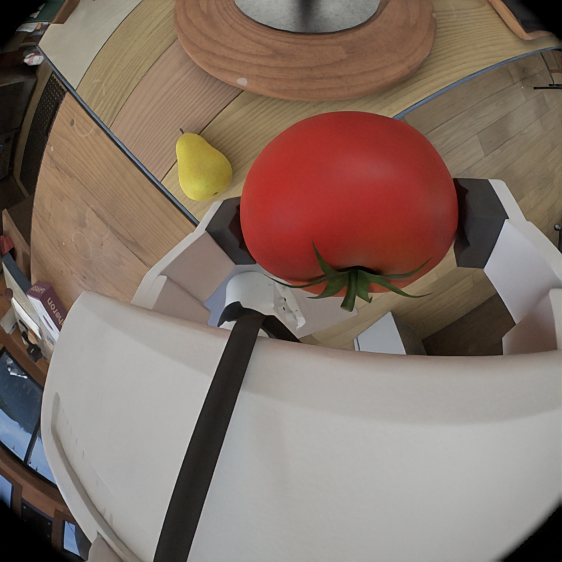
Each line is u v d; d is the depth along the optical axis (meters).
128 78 0.186
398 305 1.749
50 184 0.272
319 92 0.187
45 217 0.317
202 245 0.065
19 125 0.709
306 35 0.145
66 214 0.315
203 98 0.218
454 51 0.133
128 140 0.245
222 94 0.216
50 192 0.283
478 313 1.655
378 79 0.168
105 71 0.168
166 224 0.325
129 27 0.126
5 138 0.600
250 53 0.162
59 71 0.132
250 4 0.116
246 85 0.187
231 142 0.254
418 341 1.725
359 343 1.881
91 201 0.301
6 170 0.892
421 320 1.841
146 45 0.157
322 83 0.180
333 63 0.164
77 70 0.148
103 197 0.297
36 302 0.407
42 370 0.987
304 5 0.116
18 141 0.857
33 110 0.725
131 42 0.147
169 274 0.061
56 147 0.230
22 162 1.013
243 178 0.281
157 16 0.126
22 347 0.890
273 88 0.187
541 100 0.471
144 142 0.249
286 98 0.202
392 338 1.583
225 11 0.123
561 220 1.000
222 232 0.063
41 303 0.403
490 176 1.041
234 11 0.124
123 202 0.303
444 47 0.134
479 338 1.500
